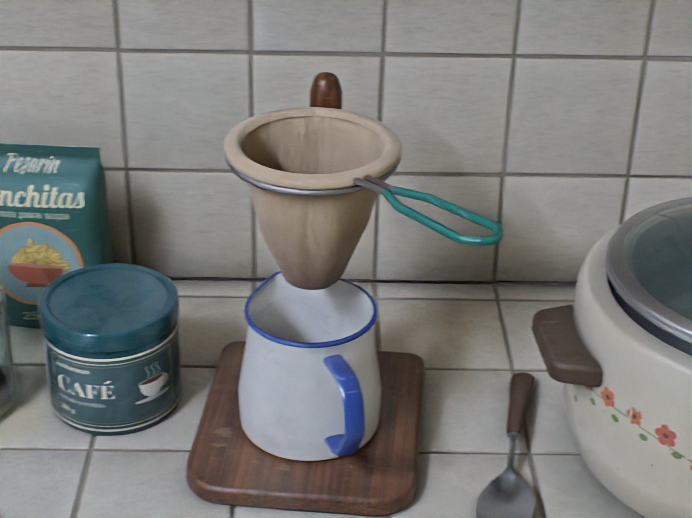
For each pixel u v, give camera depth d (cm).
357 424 85.2
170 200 112.0
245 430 93.3
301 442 90.2
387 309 112.3
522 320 111.2
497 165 110.7
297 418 89.3
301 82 106.7
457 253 115.0
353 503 88.3
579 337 87.5
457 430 97.6
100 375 93.2
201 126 108.6
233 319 110.4
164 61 105.6
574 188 111.8
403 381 100.2
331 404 89.1
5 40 104.6
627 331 82.4
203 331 108.7
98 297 96.0
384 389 99.2
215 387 99.0
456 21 104.2
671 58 106.1
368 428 92.4
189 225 113.3
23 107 107.6
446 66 106.1
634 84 107.0
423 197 76.6
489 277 116.2
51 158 102.9
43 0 102.9
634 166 110.8
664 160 110.6
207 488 89.1
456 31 104.6
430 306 112.8
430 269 115.8
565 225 113.6
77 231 103.5
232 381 99.7
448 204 74.9
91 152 102.5
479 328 109.9
